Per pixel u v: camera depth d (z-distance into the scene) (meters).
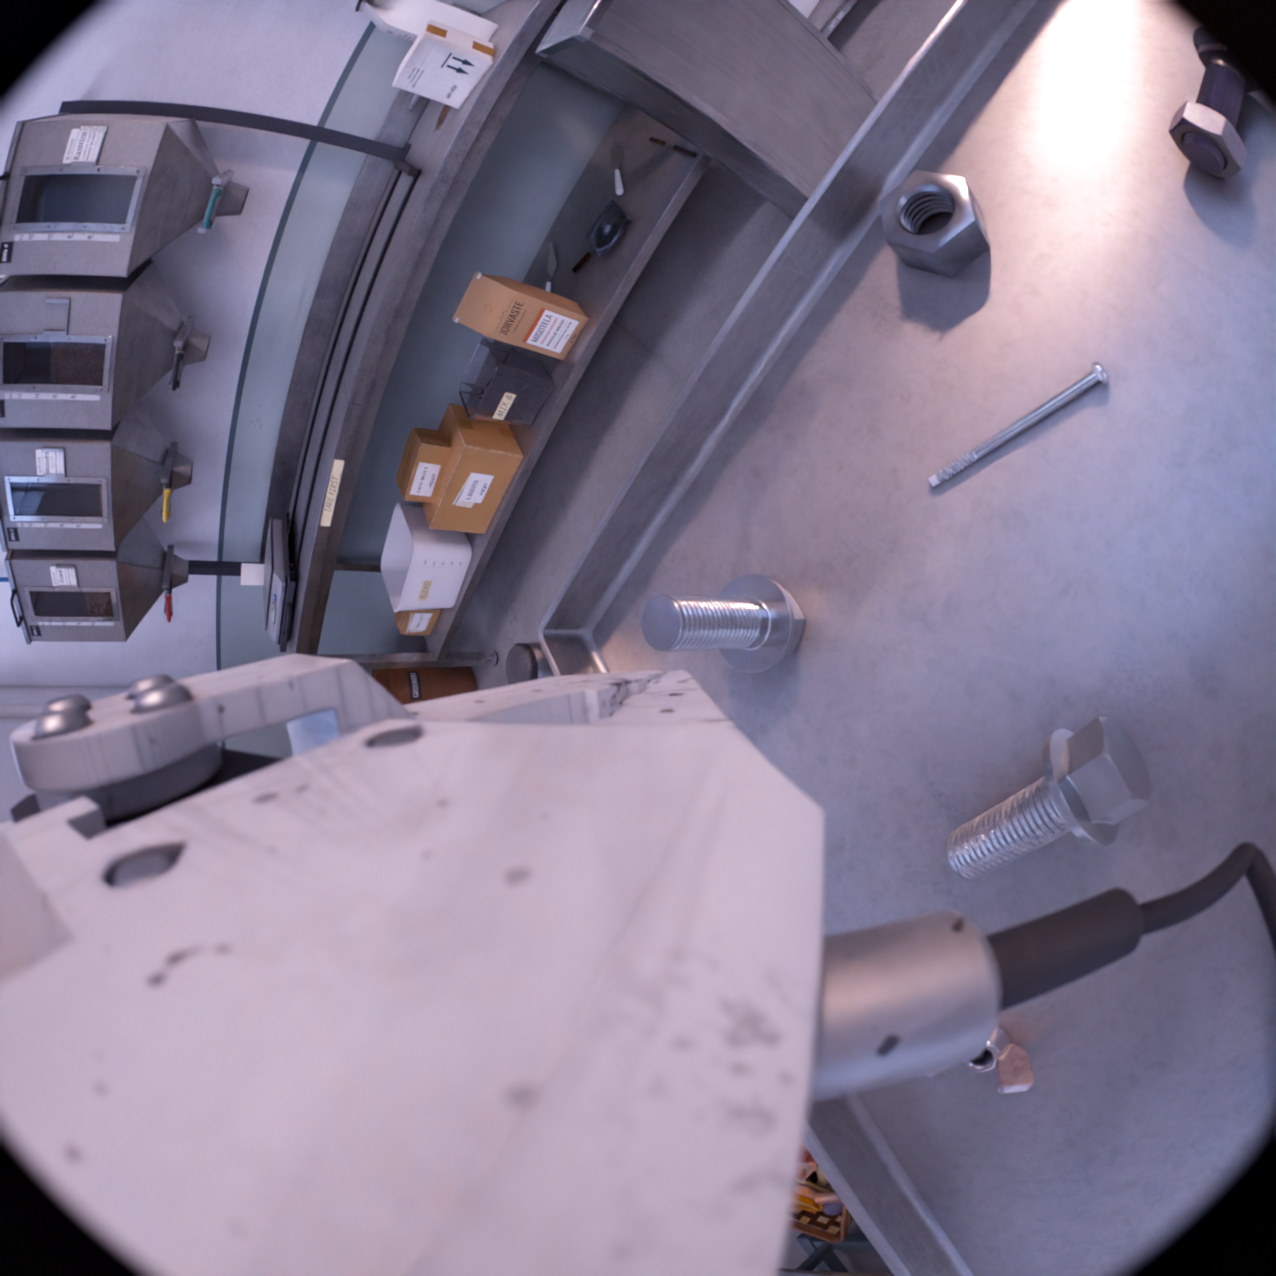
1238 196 0.058
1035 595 0.127
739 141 0.734
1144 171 0.080
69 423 0.809
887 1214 0.114
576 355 1.335
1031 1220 0.083
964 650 0.143
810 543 0.182
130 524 1.117
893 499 0.159
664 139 1.090
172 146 0.559
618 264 1.216
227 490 1.608
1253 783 0.076
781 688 0.190
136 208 0.598
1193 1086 0.064
